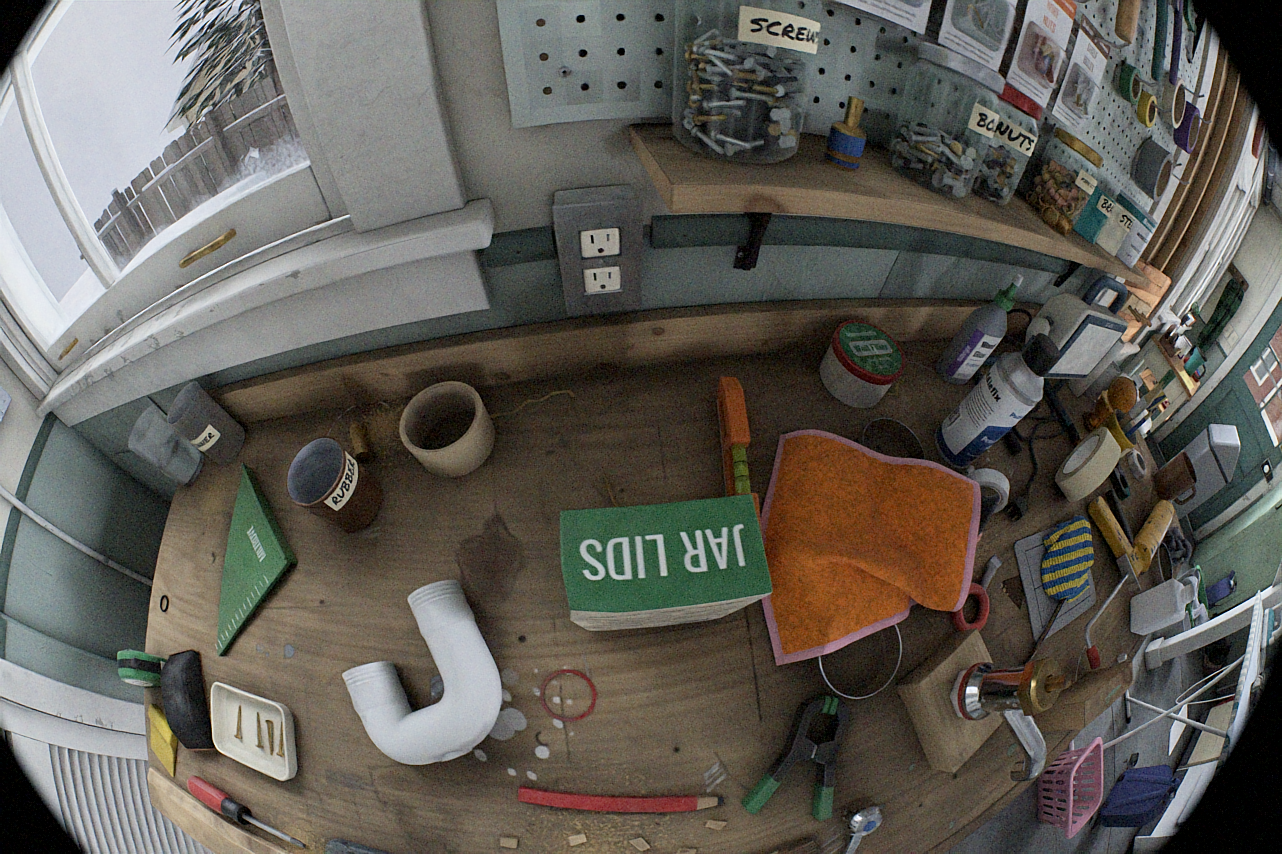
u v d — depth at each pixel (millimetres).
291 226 285
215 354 319
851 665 259
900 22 140
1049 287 440
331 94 170
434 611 258
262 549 304
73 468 299
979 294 448
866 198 186
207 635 240
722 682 264
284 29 136
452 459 353
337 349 386
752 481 372
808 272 399
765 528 337
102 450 400
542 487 374
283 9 102
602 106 225
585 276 330
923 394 431
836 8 158
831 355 419
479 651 252
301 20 116
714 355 464
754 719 242
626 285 344
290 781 168
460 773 212
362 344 389
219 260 278
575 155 273
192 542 306
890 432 395
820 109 230
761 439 400
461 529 347
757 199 187
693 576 191
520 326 407
